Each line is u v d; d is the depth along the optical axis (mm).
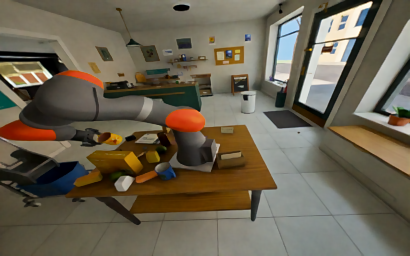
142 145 1053
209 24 3846
